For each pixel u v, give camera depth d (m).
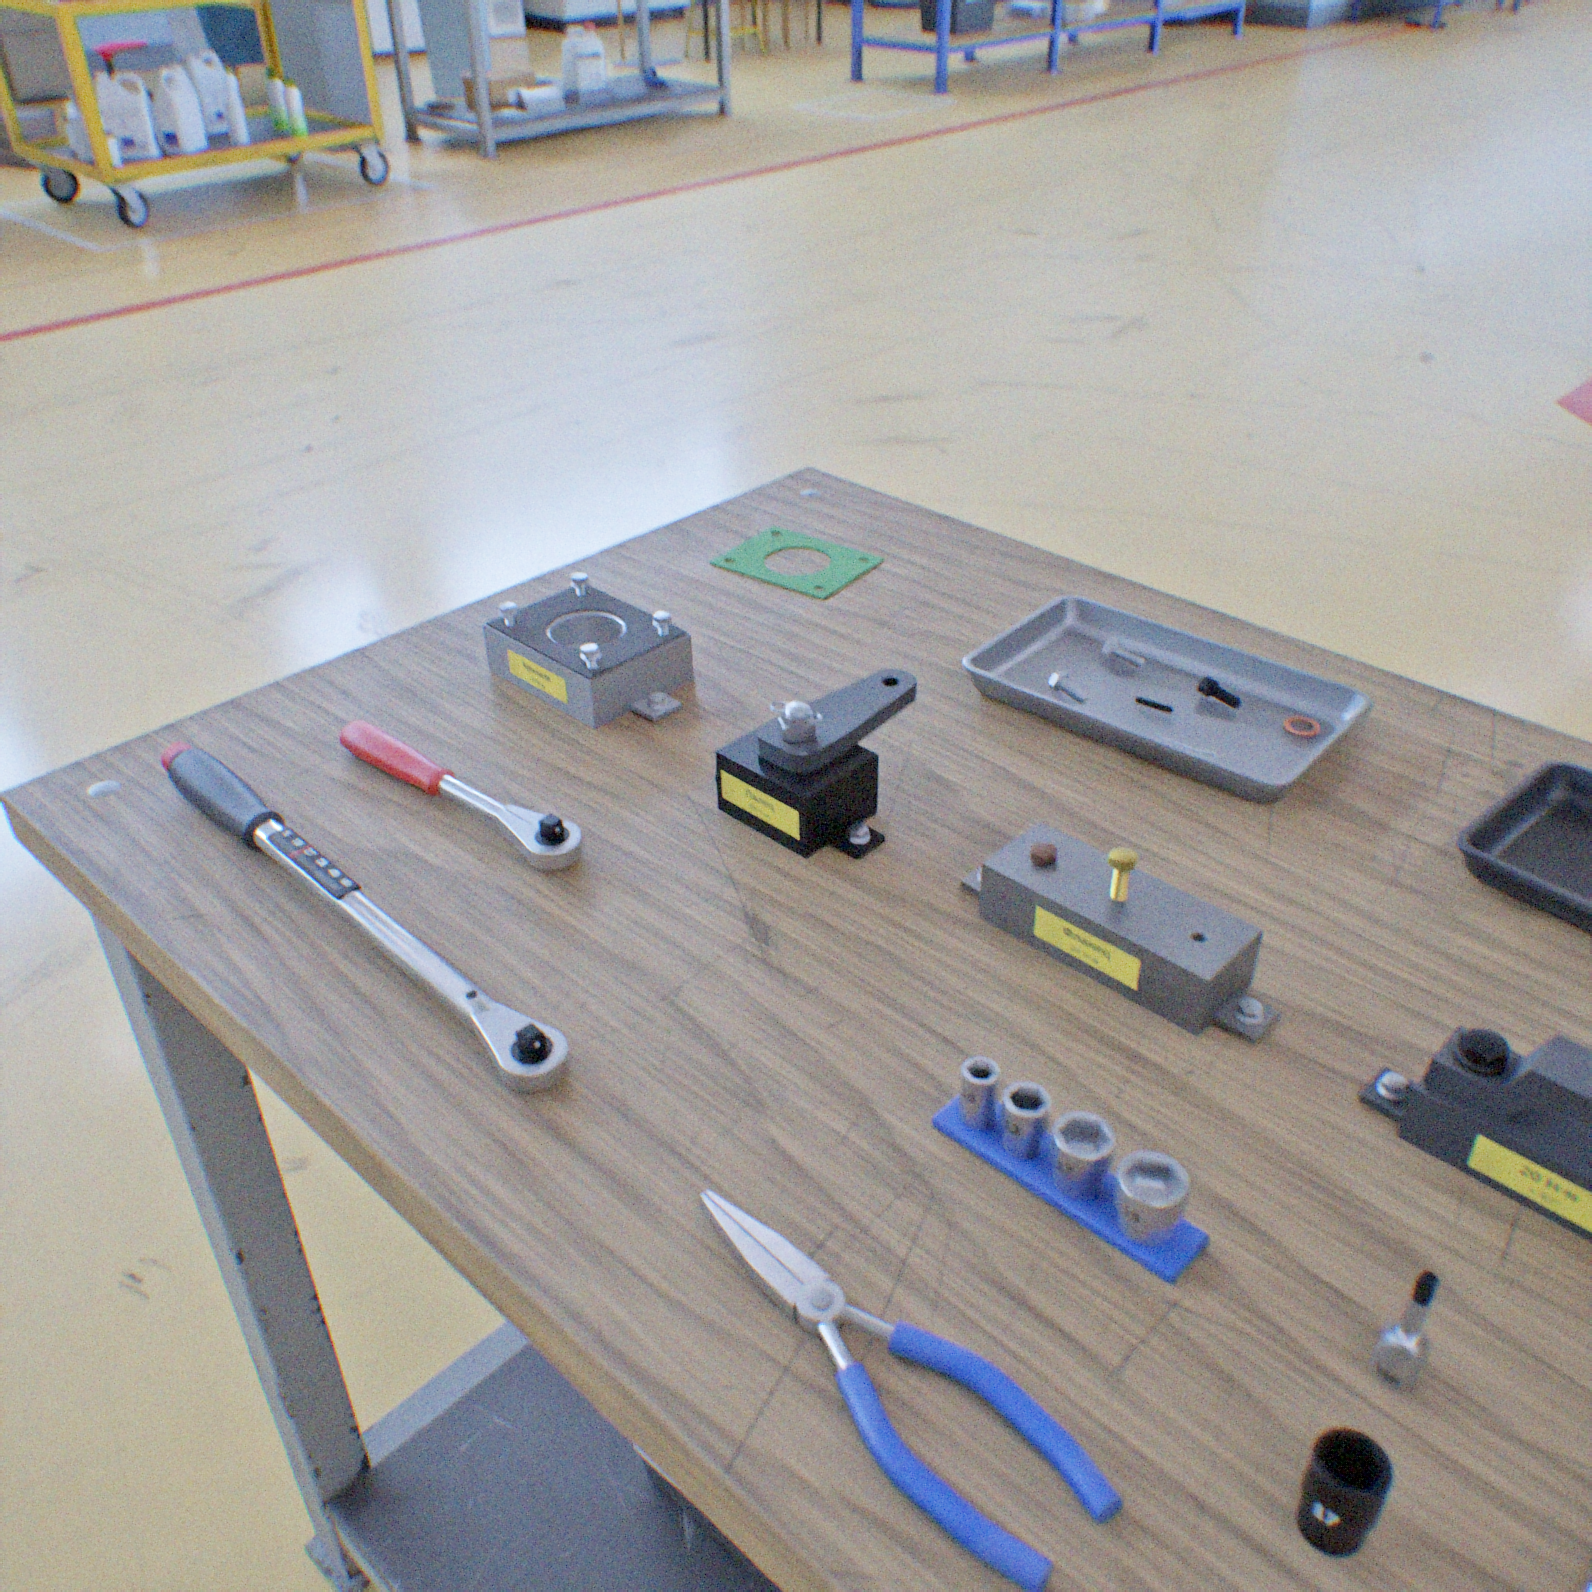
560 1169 0.614
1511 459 3.534
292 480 3.464
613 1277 0.569
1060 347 4.283
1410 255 5.133
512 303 4.694
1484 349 4.246
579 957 0.727
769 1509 0.491
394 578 3.020
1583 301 4.649
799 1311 0.545
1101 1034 0.680
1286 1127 0.631
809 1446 0.510
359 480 3.462
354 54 6.649
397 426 3.764
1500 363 4.140
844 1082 0.655
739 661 0.979
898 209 5.760
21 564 3.086
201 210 5.809
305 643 2.786
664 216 5.682
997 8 11.452
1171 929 0.689
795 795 0.777
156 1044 0.928
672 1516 1.216
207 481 3.462
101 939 0.912
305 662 2.724
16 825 0.852
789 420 3.785
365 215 5.723
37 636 2.816
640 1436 0.538
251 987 0.710
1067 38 9.713
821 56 9.301
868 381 4.039
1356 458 3.545
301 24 6.524
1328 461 3.530
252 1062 0.702
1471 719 0.912
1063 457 3.561
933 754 0.881
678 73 8.738
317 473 3.500
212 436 3.711
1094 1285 0.565
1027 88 8.206
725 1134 0.630
